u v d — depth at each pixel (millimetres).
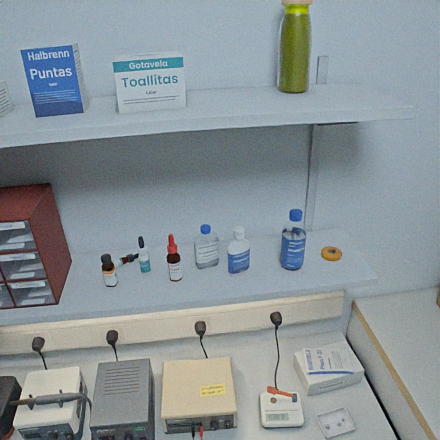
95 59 753
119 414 895
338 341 1232
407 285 1221
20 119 652
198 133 865
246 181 944
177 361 1072
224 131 871
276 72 819
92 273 894
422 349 1018
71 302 806
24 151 826
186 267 908
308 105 665
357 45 811
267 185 958
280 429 974
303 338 1251
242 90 783
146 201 933
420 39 821
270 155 917
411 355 1003
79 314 782
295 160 933
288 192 976
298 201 994
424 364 974
